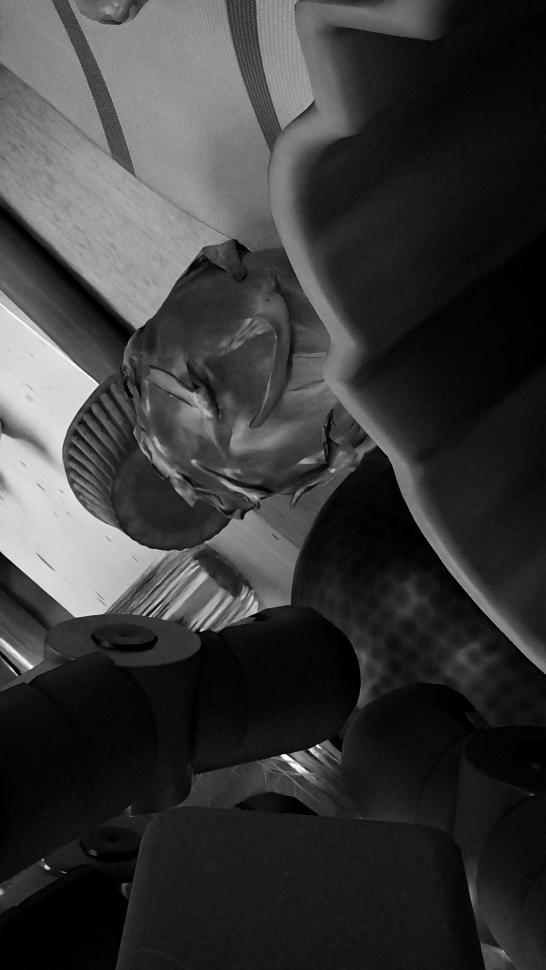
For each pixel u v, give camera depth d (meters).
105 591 1.374
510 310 0.297
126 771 0.160
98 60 0.523
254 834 0.072
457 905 0.068
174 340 0.481
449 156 0.263
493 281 0.296
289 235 0.255
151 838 0.073
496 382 0.298
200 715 0.171
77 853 0.175
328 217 0.254
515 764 0.175
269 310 0.459
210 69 0.470
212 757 0.174
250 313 0.463
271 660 0.177
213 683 0.172
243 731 0.175
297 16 0.202
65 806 0.152
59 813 0.152
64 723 0.154
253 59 0.446
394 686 0.559
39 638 2.540
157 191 0.572
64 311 0.726
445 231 0.271
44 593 2.590
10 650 2.539
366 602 0.562
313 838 0.072
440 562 0.552
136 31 0.486
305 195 0.245
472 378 0.297
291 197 0.245
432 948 0.064
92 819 0.158
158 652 0.169
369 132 0.241
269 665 0.177
